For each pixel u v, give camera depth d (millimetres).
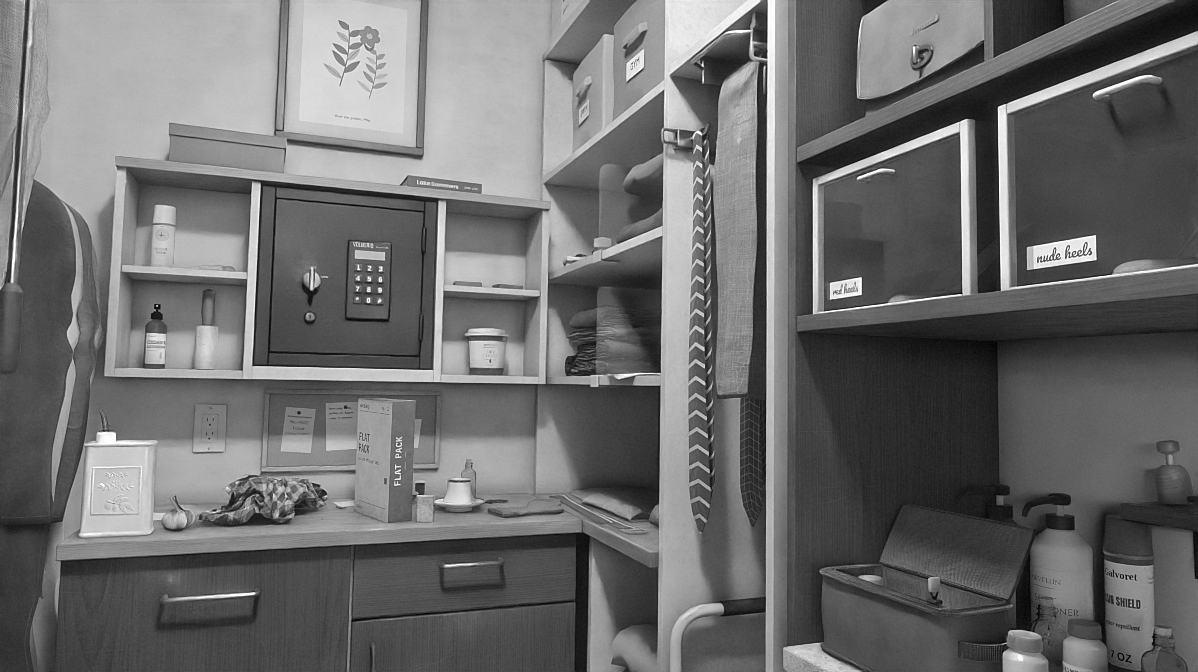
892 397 1134
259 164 1846
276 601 1550
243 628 1526
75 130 1843
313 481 1987
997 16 817
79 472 1808
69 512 1797
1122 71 681
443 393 2117
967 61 929
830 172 1052
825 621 1021
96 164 1855
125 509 1490
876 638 937
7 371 1105
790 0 1123
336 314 1883
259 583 1540
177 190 1913
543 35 2278
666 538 1423
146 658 1465
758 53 1277
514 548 1729
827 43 1127
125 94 1885
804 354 1083
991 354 1206
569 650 1759
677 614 1422
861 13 1153
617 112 1762
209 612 1506
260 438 1949
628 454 2267
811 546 1070
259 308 1826
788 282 1099
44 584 1672
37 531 1450
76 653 1426
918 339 1157
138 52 1900
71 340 1567
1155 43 702
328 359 1875
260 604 1539
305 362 1856
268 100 1999
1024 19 831
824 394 1092
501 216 2181
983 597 924
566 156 2250
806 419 1079
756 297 1316
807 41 1115
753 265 1250
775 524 1103
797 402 1075
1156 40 696
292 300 1849
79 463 1809
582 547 2202
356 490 1818
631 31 1671
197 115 1938
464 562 1688
